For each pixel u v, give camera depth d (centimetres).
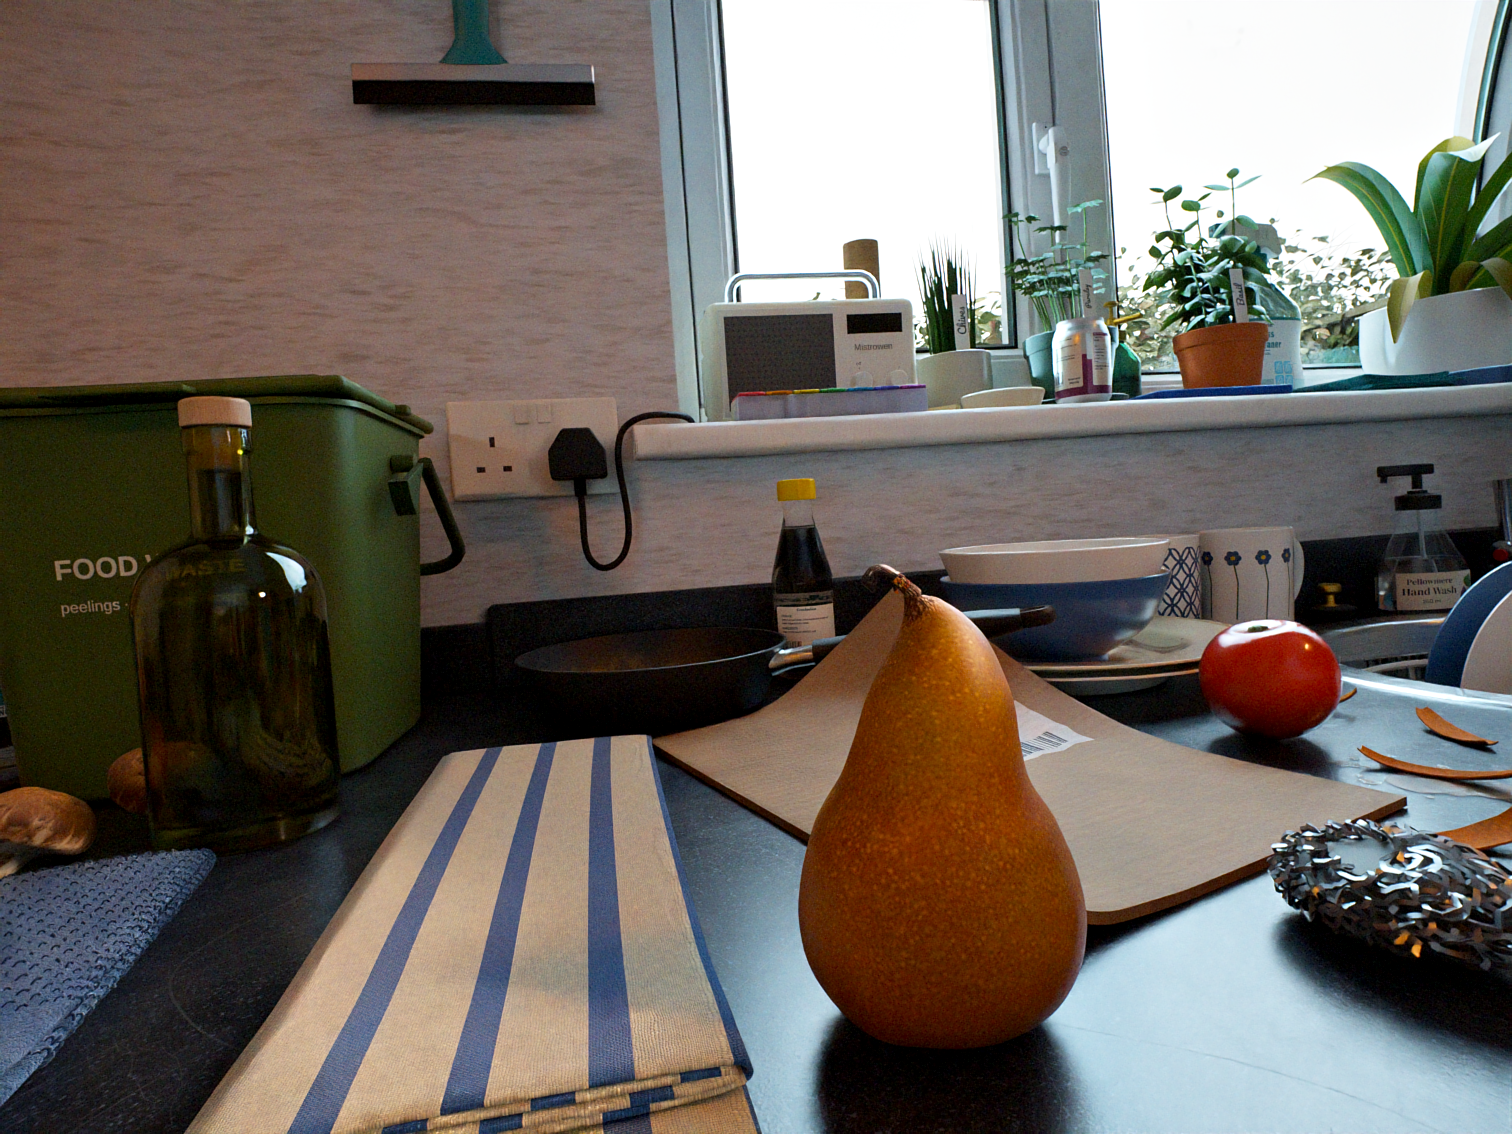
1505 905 21.5
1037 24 104.8
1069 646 56.7
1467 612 61.8
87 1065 21.9
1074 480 81.4
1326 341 444.4
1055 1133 16.9
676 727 53.8
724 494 76.0
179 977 25.8
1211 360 93.6
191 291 68.5
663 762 46.0
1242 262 95.2
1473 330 95.2
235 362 69.2
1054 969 18.5
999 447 80.1
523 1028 19.8
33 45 66.5
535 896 27.9
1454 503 88.6
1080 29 105.0
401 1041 19.5
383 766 49.6
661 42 96.7
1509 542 81.3
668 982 21.5
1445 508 88.4
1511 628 59.0
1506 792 33.8
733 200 102.0
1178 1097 17.7
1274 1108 17.3
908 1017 18.4
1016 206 106.3
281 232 69.5
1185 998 21.2
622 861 30.0
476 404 71.5
